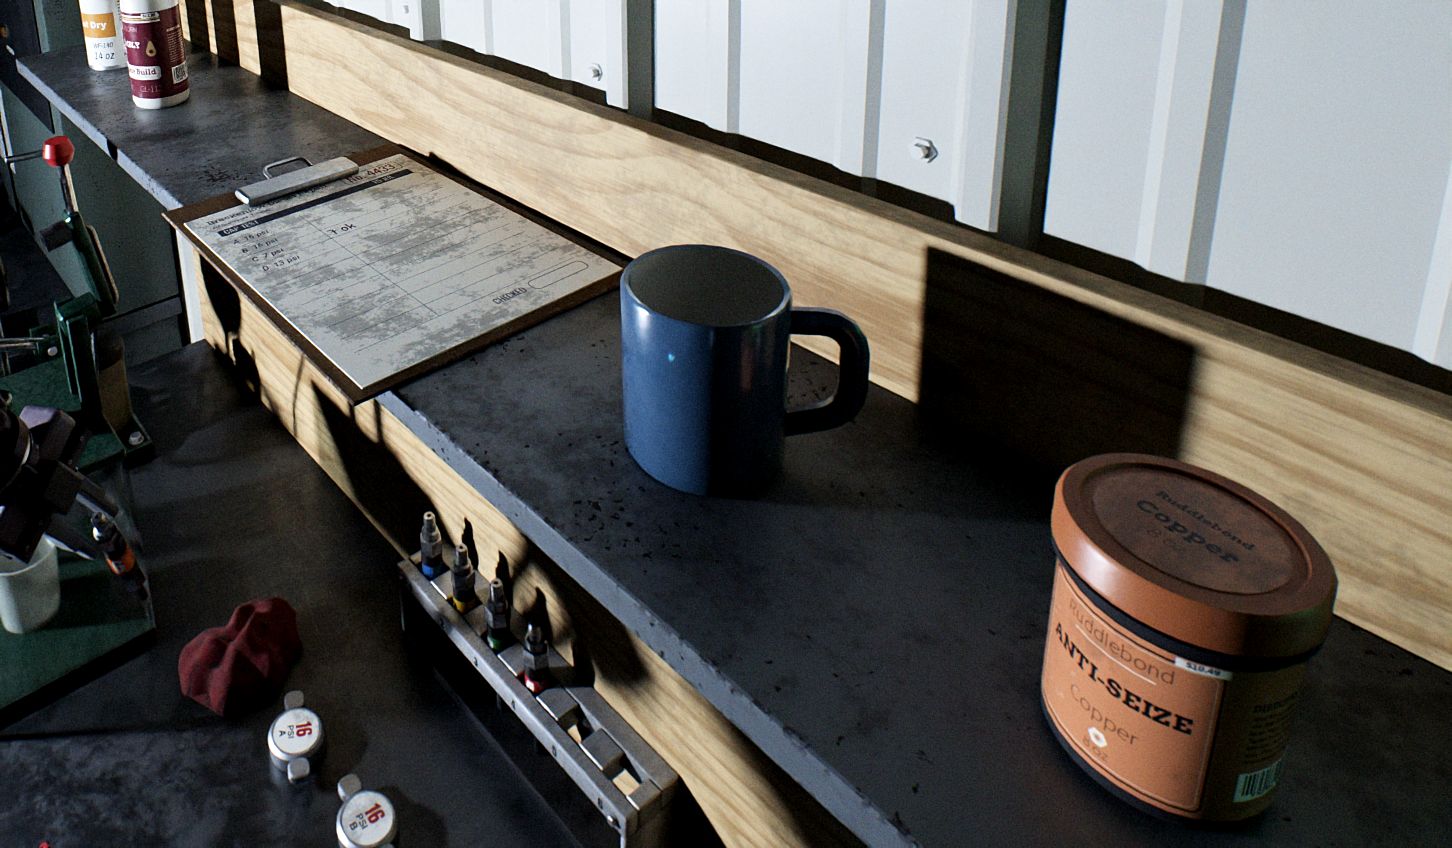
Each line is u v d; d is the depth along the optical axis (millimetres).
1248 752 299
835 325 465
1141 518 325
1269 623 284
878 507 457
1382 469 361
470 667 953
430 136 892
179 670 992
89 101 1148
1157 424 425
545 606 880
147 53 1081
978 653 381
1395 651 363
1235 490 331
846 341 465
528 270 688
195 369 1509
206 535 1174
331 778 876
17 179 2008
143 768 899
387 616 1041
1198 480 339
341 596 1071
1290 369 380
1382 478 361
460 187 829
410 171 870
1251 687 293
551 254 707
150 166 941
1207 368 405
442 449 539
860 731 355
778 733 361
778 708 367
